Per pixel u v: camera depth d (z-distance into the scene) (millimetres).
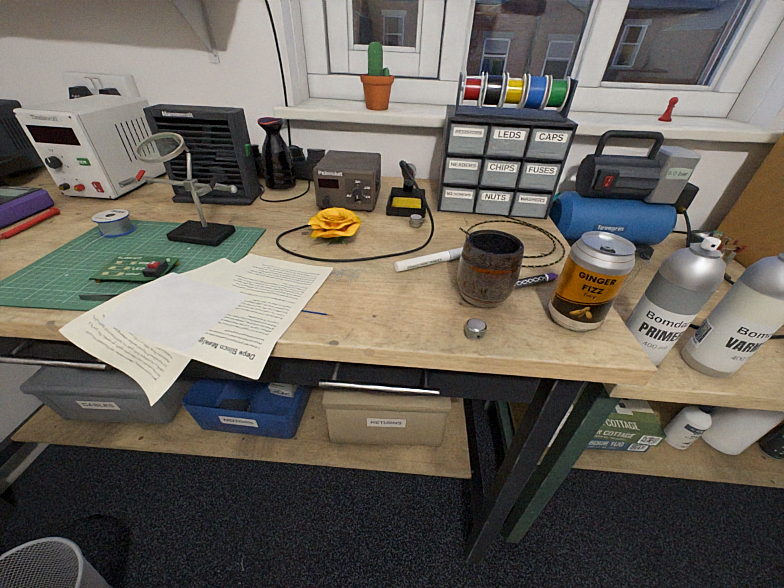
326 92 913
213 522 1028
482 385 499
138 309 422
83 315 412
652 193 717
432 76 888
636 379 396
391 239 611
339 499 1090
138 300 432
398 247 588
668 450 1057
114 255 528
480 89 613
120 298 432
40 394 959
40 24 761
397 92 901
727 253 818
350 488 1117
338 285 492
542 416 533
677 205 737
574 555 996
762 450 1065
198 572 934
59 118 601
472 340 411
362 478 1144
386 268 533
